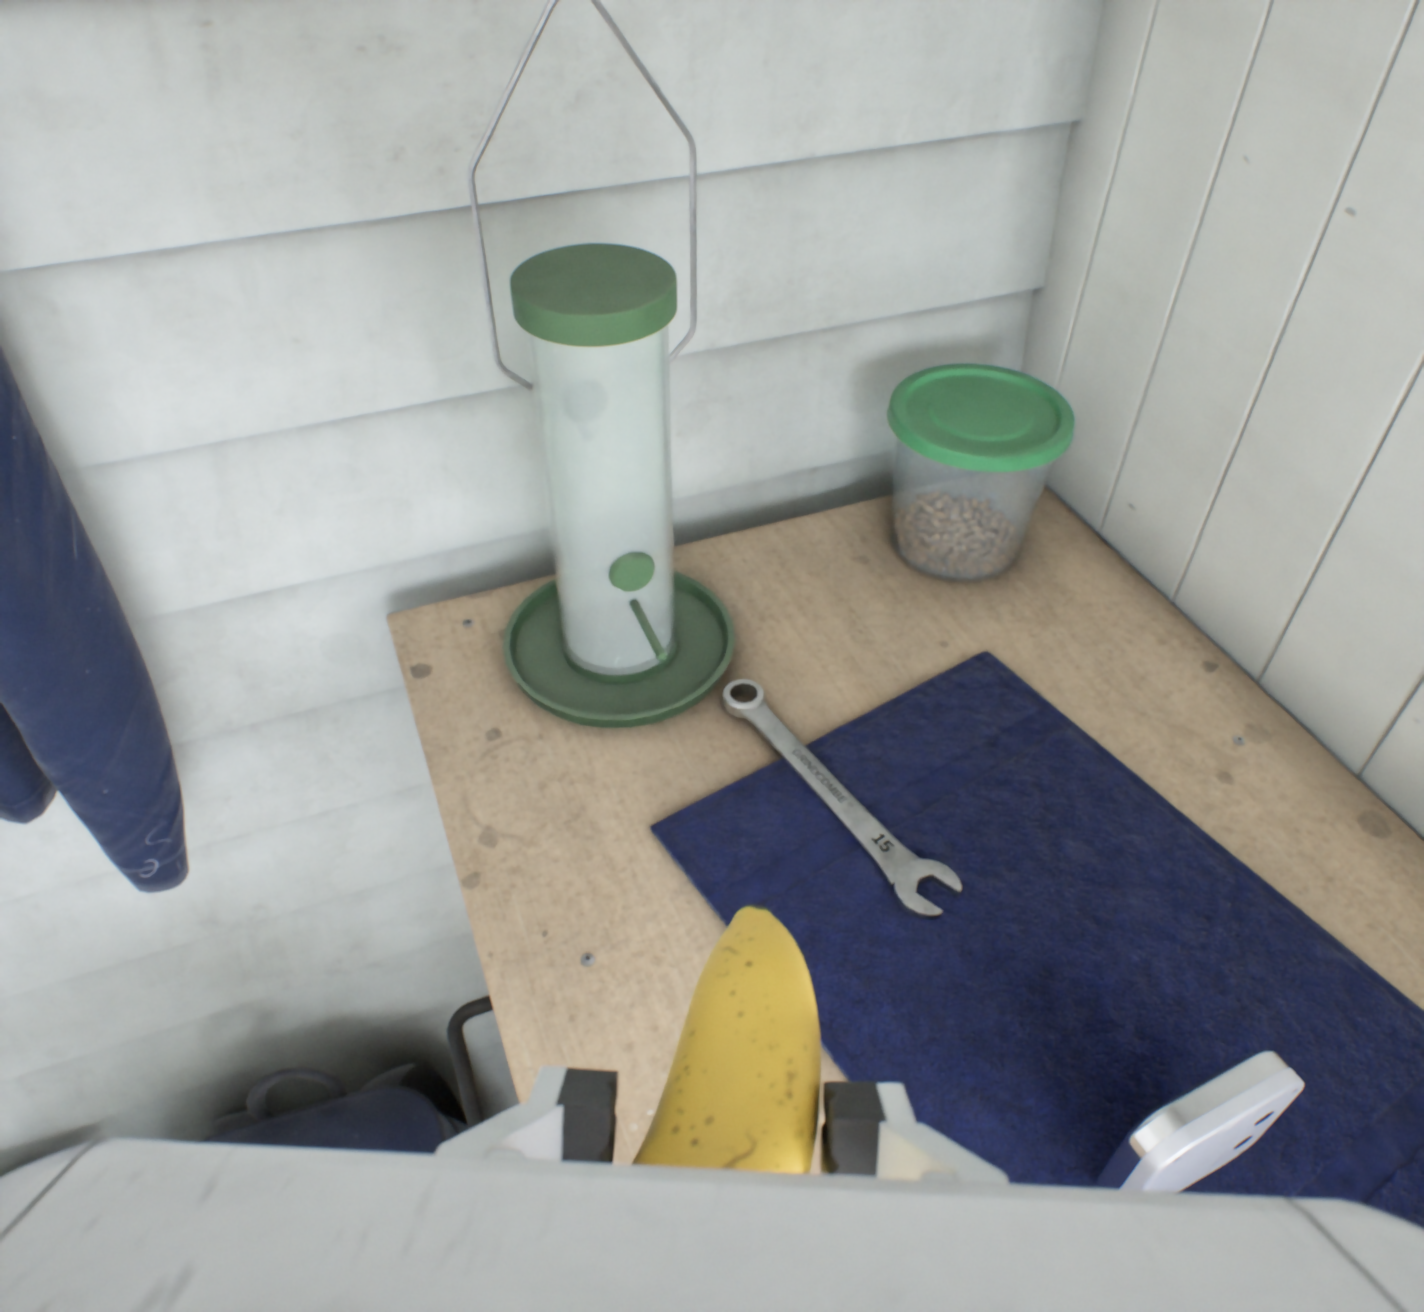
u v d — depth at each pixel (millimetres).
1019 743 642
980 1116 482
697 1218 144
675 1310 127
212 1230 137
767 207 673
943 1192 152
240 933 945
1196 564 713
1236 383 643
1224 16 585
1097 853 585
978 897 565
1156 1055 503
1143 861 581
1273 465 633
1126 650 705
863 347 772
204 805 824
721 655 693
